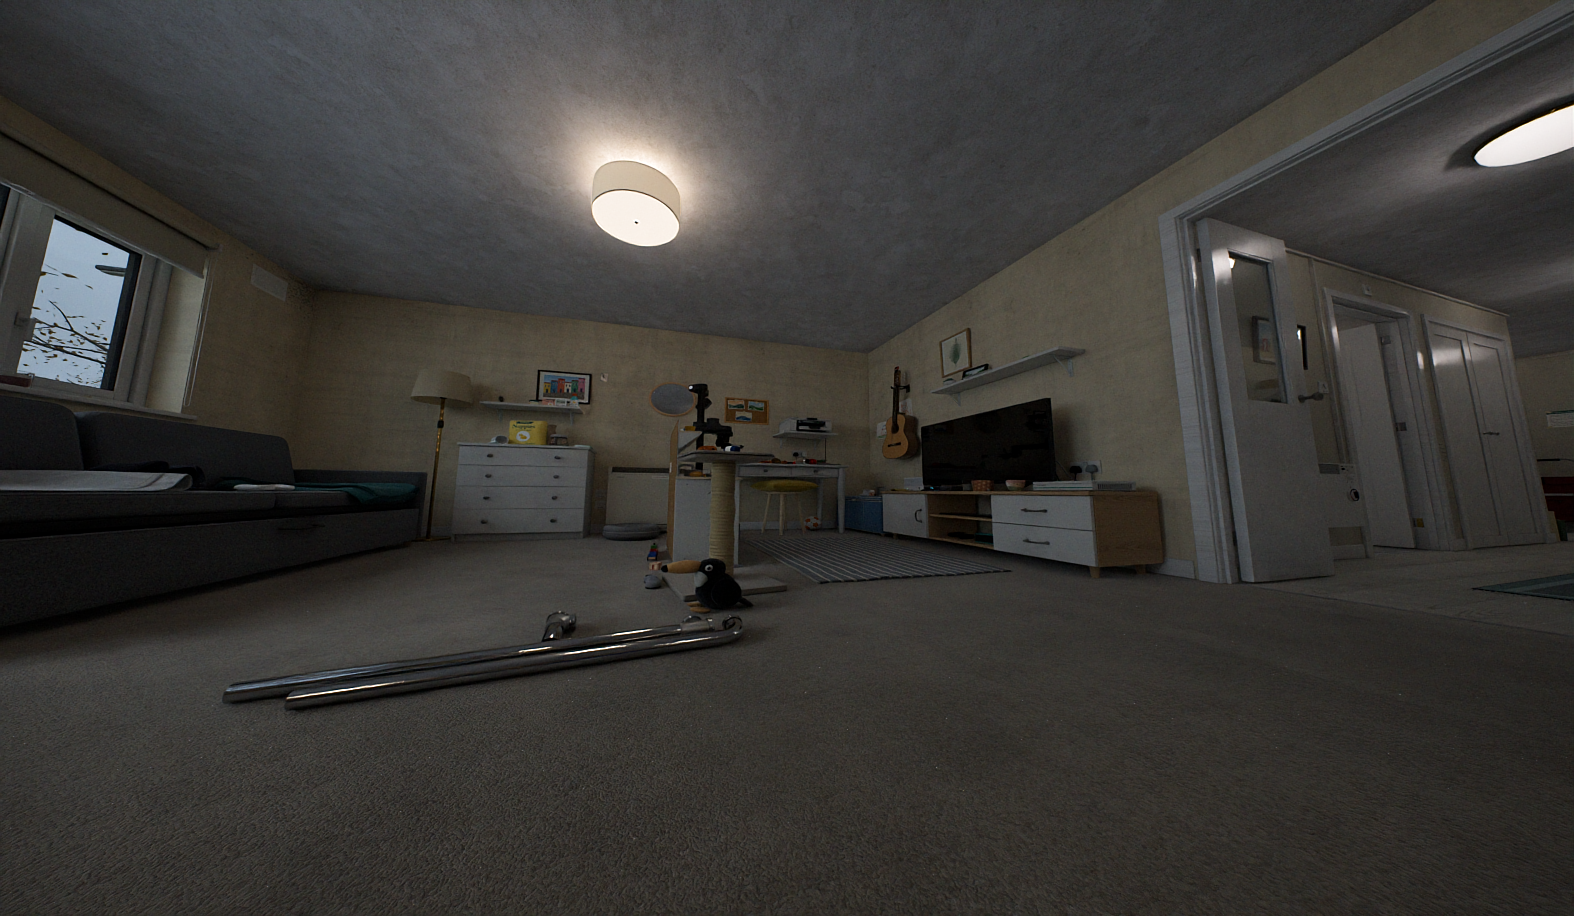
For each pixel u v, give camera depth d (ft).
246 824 1.330
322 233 7.353
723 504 4.753
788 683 2.332
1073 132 5.205
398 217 6.909
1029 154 5.547
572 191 6.284
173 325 6.873
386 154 5.611
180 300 6.935
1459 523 8.326
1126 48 4.220
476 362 10.174
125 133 5.304
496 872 1.168
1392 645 2.980
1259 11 3.890
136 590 3.584
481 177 6.014
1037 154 5.546
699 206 6.598
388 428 9.495
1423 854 1.245
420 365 9.821
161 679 2.335
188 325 6.929
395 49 4.272
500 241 7.558
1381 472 8.776
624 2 3.849
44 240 5.523
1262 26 4.014
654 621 3.427
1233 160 5.094
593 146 5.460
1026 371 7.774
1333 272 7.996
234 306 7.565
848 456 12.887
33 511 3.095
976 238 7.384
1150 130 5.170
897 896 1.106
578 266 8.385
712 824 1.341
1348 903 1.094
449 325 10.095
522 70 4.478
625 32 4.100
